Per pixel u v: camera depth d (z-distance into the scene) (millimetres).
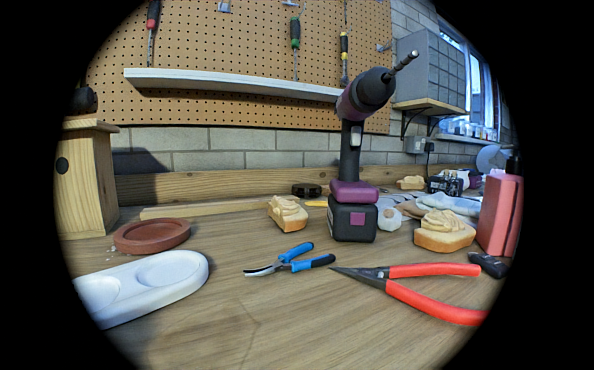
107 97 480
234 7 561
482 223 321
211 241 352
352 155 382
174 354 144
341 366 141
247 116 643
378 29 780
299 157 767
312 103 724
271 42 627
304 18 653
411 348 150
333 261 286
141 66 500
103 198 357
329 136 802
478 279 230
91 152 317
